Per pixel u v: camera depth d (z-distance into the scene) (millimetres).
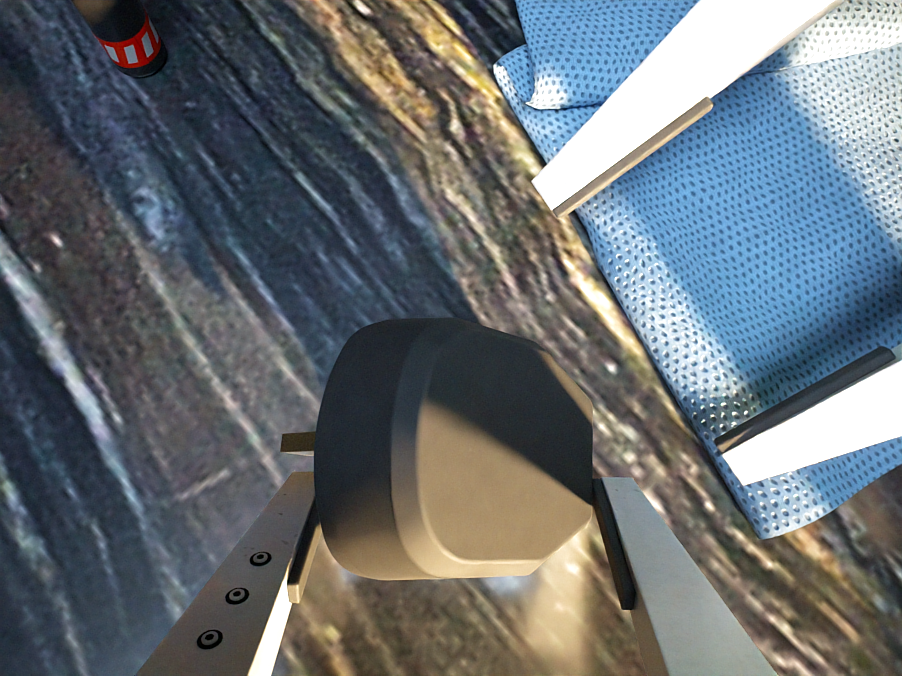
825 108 185
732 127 182
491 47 188
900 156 182
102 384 161
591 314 170
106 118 178
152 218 172
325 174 177
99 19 159
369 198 176
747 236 175
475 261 173
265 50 185
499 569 120
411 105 183
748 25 109
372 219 174
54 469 156
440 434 113
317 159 178
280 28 187
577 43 175
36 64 181
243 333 165
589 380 166
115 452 157
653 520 126
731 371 158
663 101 115
